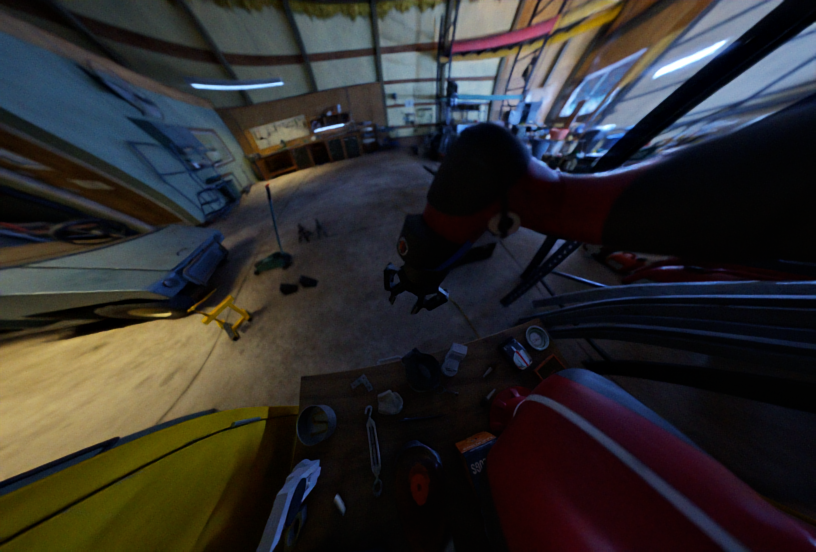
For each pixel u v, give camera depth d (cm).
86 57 294.6
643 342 62.9
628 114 459.9
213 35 378.5
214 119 432.2
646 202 10.4
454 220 17.5
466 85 519.7
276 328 158.8
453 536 29.8
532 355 51.0
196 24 365.9
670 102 66.3
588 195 13.8
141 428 110.6
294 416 57.5
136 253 150.5
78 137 256.1
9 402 139.0
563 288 156.4
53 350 165.7
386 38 409.9
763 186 8.4
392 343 142.2
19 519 22.4
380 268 202.3
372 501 32.7
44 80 259.8
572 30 468.5
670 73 423.1
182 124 358.9
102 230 160.8
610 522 12.8
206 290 205.4
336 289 187.1
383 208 299.3
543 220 17.5
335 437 41.3
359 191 364.0
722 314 45.6
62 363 154.5
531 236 217.3
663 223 10.1
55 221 320.1
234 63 400.0
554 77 542.1
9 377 153.1
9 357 167.0
